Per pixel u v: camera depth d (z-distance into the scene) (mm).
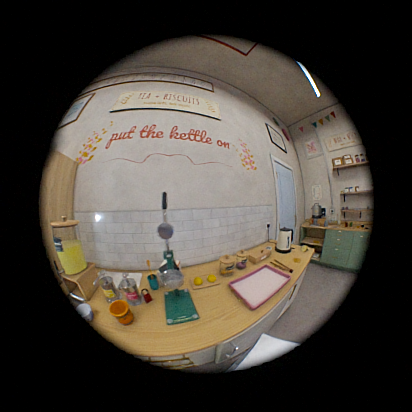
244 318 223
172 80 636
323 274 730
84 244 365
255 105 1242
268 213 1070
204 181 776
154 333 138
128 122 522
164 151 660
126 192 553
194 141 753
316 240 1322
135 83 462
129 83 427
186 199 719
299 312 414
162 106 614
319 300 374
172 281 278
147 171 614
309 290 637
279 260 605
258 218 992
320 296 417
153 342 98
